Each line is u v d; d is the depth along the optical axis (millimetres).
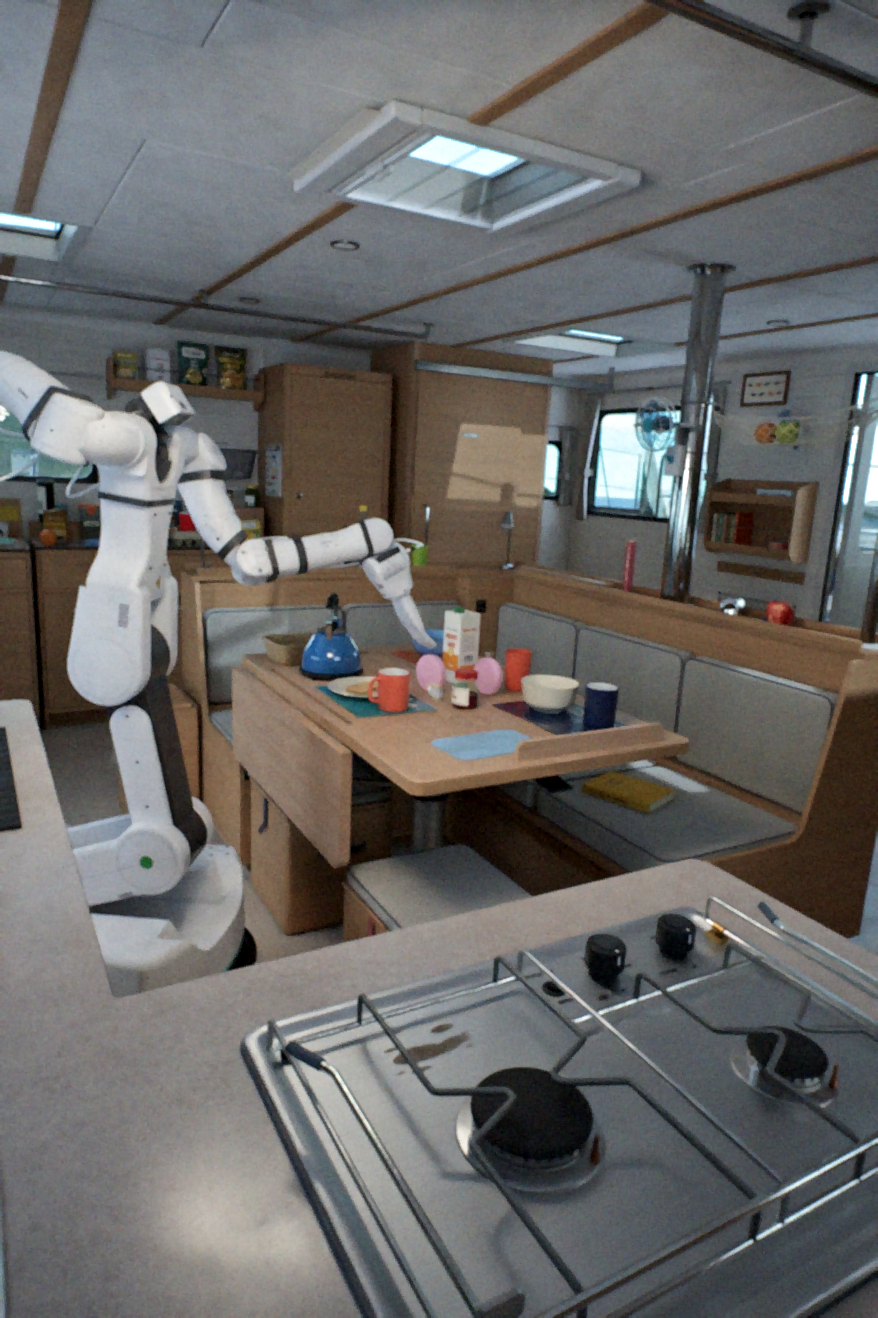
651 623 2930
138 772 1759
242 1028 653
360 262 2869
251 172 2038
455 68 1465
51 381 1437
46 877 871
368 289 3291
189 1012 669
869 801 2375
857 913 2471
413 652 2694
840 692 2226
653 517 5267
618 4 1243
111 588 1642
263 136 1810
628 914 855
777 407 4424
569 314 3586
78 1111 562
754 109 1563
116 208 2388
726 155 1788
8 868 885
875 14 1235
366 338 4521
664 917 785
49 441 1408
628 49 1370
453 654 2334
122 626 1657
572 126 1679
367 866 1983
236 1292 445
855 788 2328
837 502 4160
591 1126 542
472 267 2859
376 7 1283
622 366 5105
